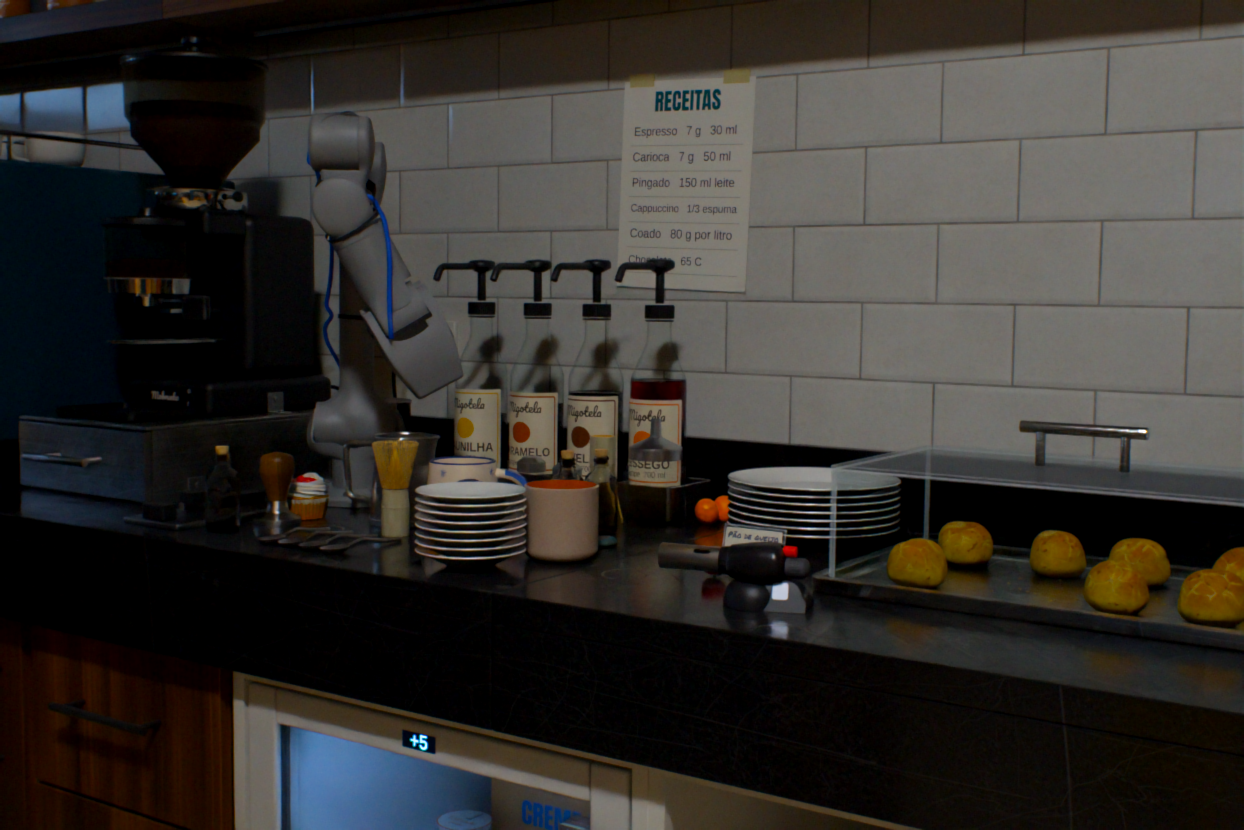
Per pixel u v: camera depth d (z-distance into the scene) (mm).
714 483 1921
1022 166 1687
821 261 1839
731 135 1898
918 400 1777
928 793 1102
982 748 1076
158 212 2040
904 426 1789
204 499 1764
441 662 1375
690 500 1791
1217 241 1571
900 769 1114
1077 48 1643
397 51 2221
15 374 2036
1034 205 1681
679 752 1228
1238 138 1553
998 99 1698
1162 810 1004
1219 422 1581
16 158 2176
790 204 1859
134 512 1788
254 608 1519
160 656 1661
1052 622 1223
